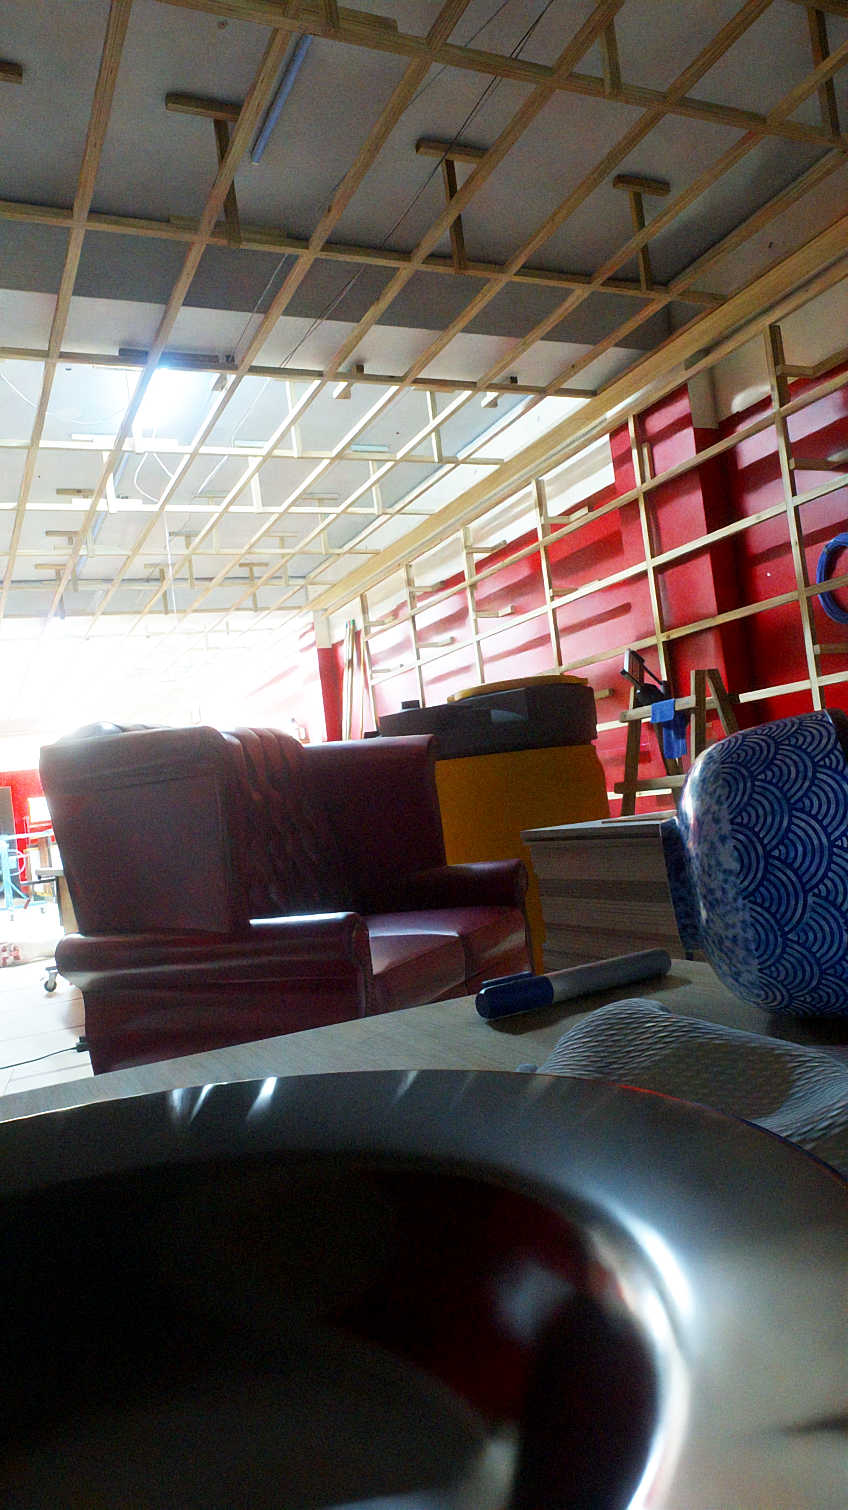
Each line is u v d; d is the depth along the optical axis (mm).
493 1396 182
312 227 3948
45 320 3772
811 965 439
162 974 2305
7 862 13375
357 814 3405
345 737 8927
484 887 3231
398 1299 213
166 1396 208
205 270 3839
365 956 2172
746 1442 113
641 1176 193
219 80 3119
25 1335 216
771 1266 149
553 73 2696
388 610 8305
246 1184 240
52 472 6172
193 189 3629
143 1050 2346
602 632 5700
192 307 3808
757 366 4491
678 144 3712
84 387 5084
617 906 1501
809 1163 173
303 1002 2208
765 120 3005
